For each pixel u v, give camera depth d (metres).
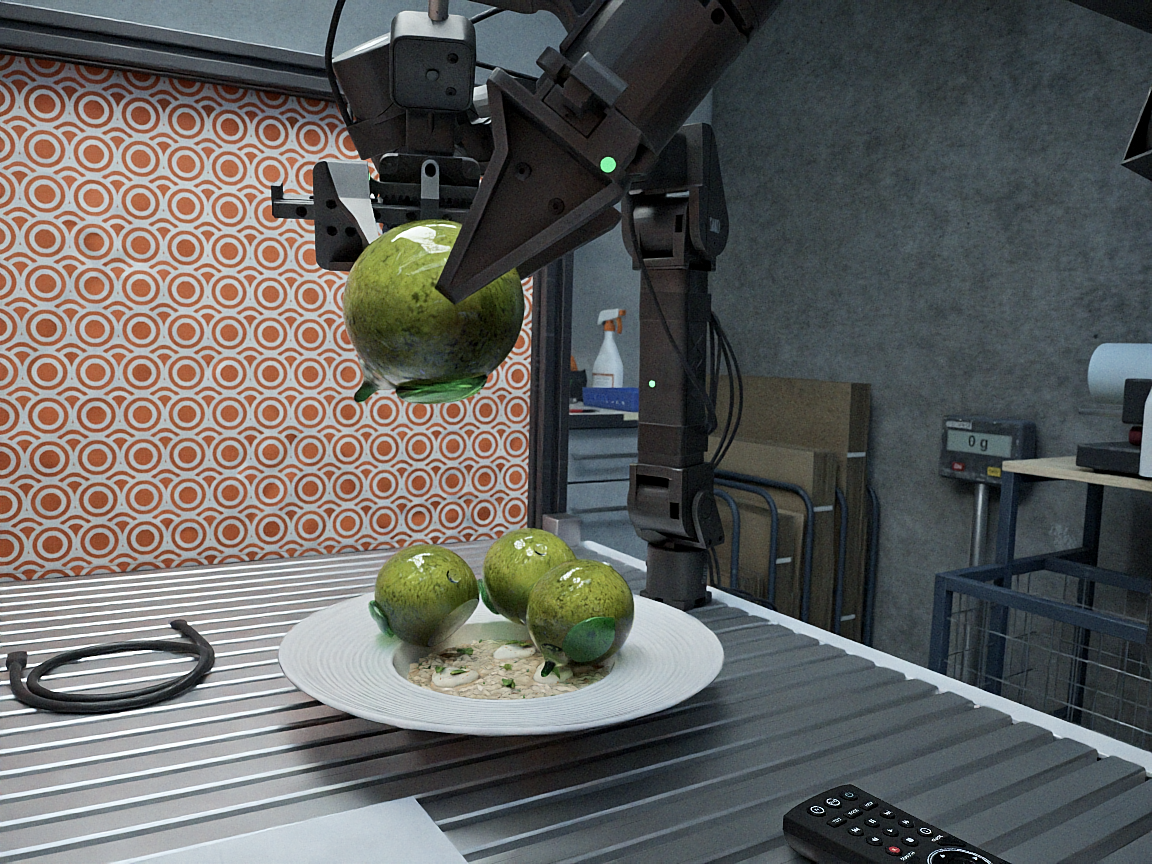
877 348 2.480
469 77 0.478
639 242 0.807
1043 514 2.058
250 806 0.461
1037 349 2.062
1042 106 2.028
